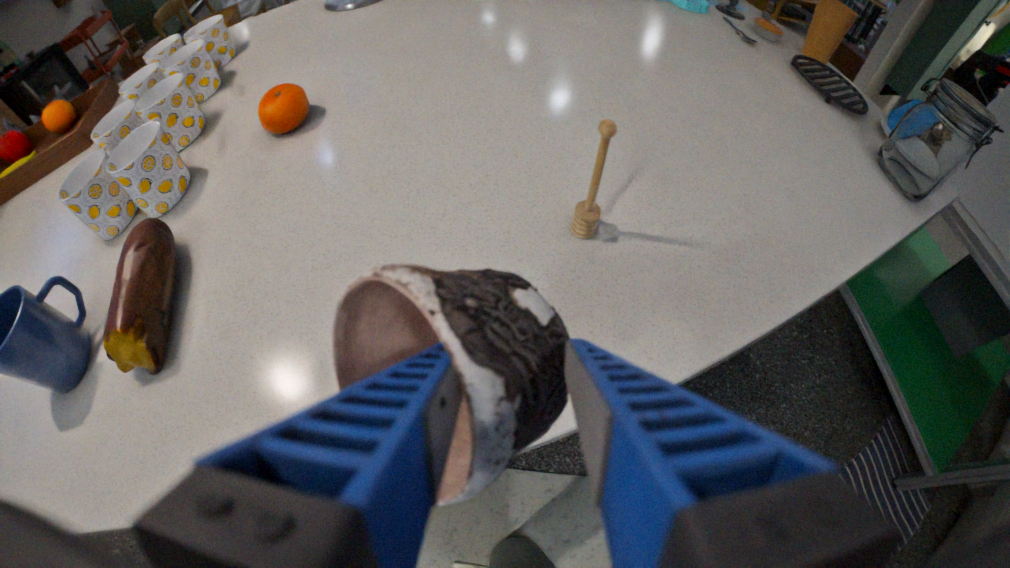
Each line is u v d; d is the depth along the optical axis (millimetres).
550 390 117
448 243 320
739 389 1154
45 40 1436
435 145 379
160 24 1270
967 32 1053
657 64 482
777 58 558
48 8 1422
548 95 425
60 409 219
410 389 74
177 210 345
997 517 604
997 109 441
